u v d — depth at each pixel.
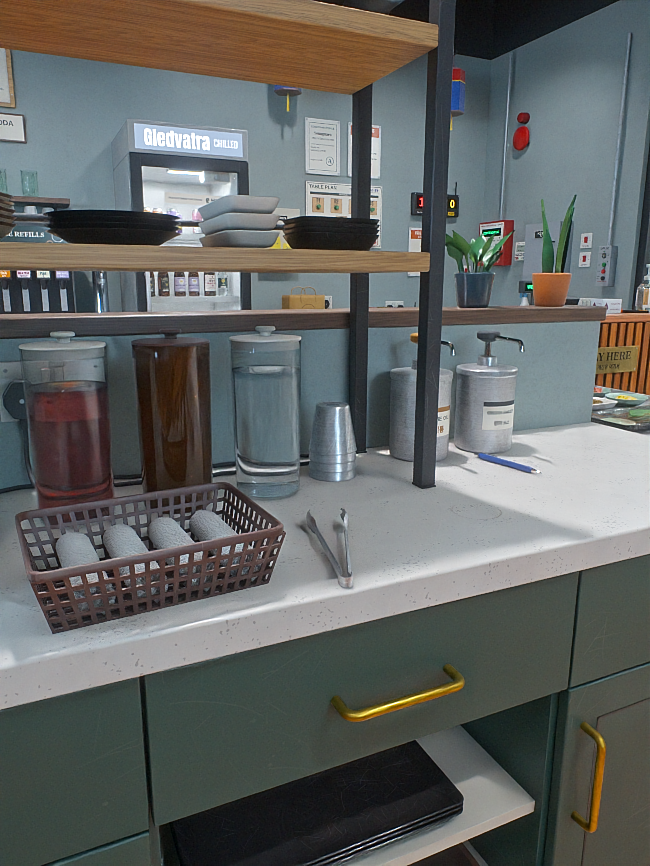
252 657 0.624
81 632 0.568
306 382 1.124
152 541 0.711
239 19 0.744
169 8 0.714
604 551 0.791
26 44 0.825
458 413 1.178
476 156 4.608
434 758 0.975
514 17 4.263
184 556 0.631
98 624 0.581
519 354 1.308
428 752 0.988
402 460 1.114
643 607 0.860
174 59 0.879
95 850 0.598
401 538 0.777
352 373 1.134
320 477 1.000
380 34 0.795
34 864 0.574
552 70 4.011
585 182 3.859
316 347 1.118
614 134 3.645
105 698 0.570
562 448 1.198
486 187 4.665
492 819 0.867
